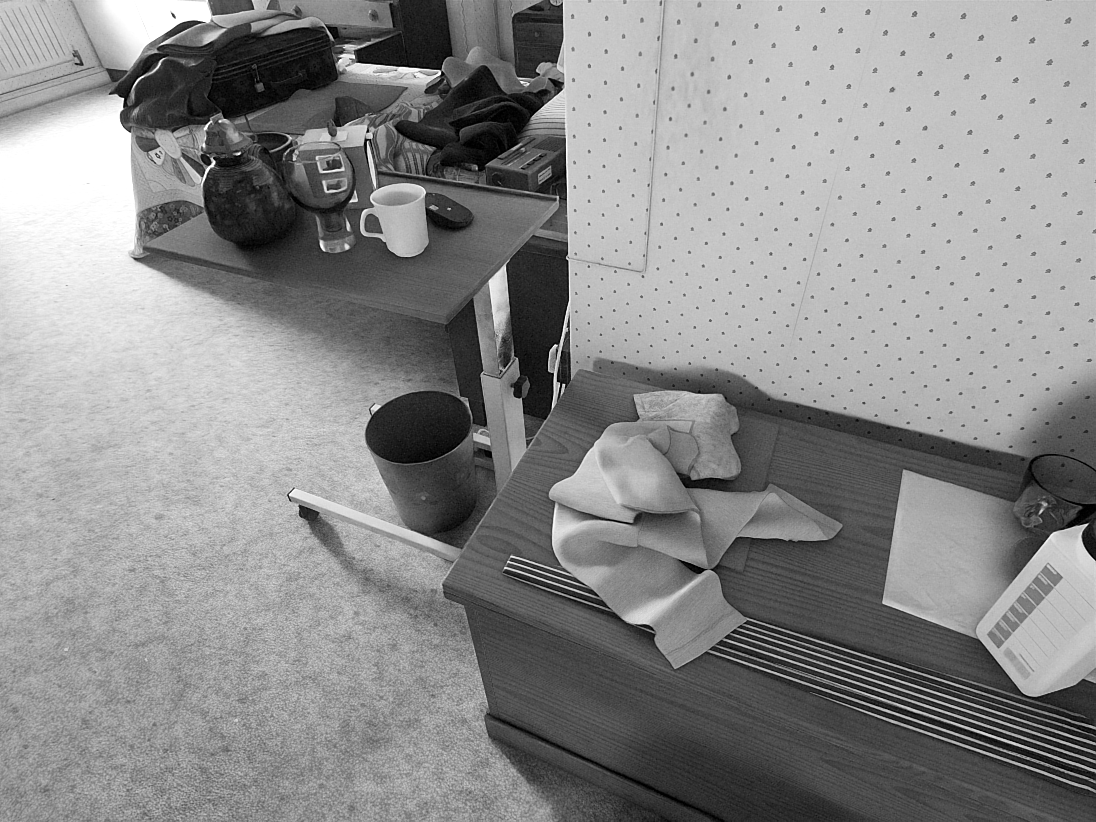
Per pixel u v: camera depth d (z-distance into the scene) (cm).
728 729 79.4
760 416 104.0
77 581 145.8
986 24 68.0
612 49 84.8
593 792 110.0
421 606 138.0
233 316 227.0
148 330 222.1
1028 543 80.7
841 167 82.6
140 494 165.1
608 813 107.6
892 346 95.1
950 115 74.4
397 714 121.0
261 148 106.0
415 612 137.0
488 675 100.9
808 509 88.9
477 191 118.9
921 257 85.5
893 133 77.8
